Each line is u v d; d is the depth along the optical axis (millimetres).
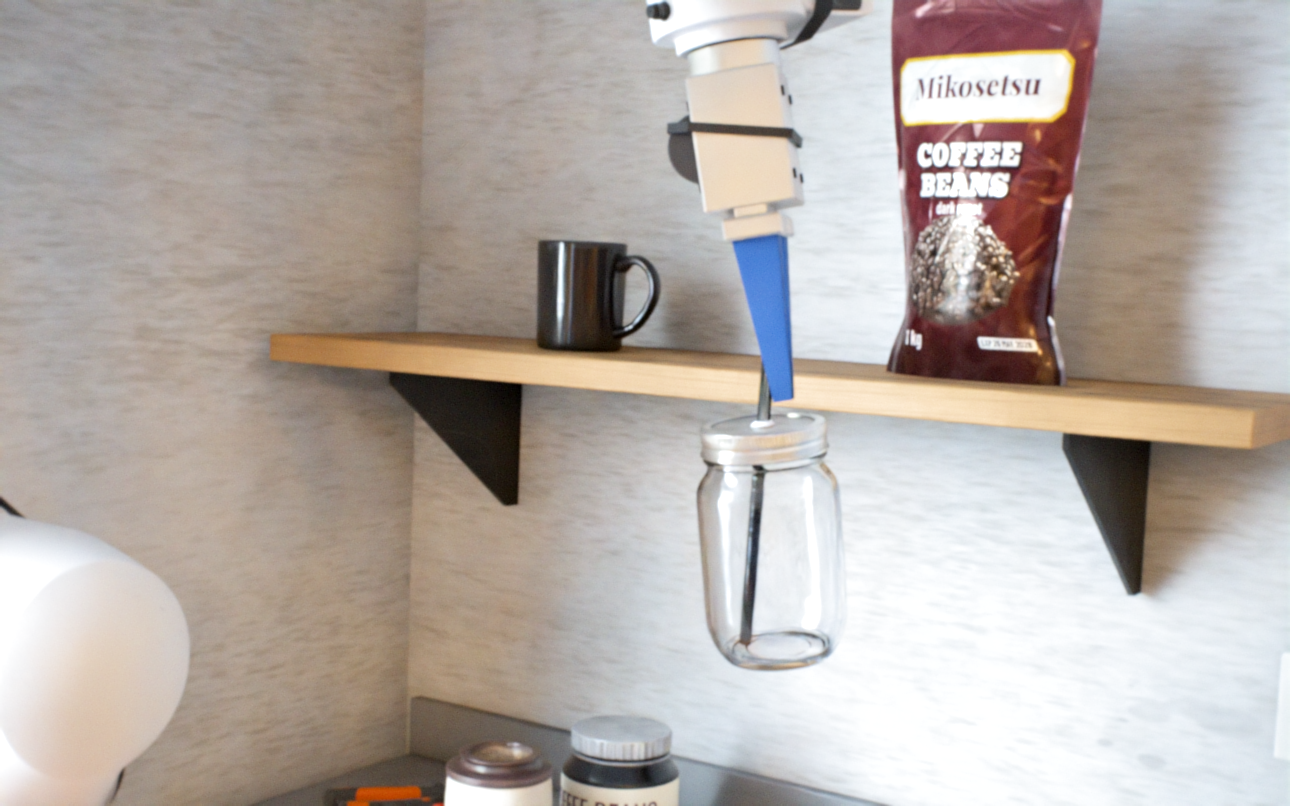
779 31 918
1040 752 1386
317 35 1593
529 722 1678
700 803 1557
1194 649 1310
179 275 1479
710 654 1563
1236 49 1268
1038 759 1387
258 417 1571
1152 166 1308
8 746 663
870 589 1466
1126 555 1291
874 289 1448
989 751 1411
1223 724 1301
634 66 1575
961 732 1425
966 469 1409
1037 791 1389
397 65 1687
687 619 1575
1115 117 1322
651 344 1581
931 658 1437
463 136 1696
